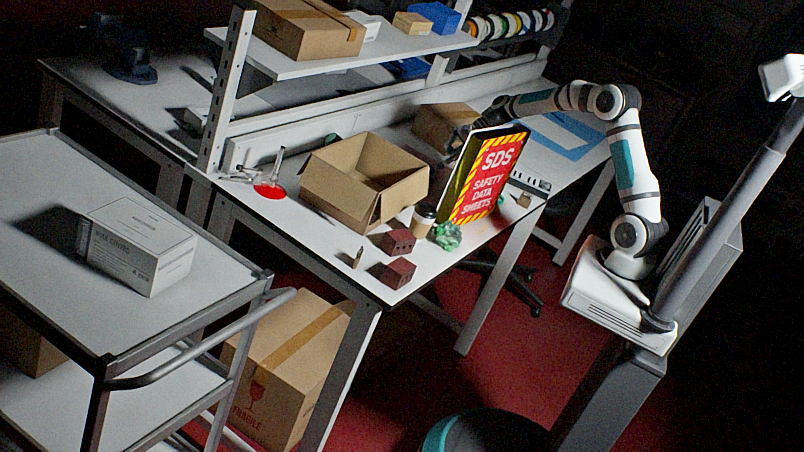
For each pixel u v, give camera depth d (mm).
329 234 1942
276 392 2325
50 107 2211
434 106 2678
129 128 2061
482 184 2173
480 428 2481
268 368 2315
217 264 1761
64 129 3593
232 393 1952
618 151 1937
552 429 2395
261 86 1847
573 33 5090
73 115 3725
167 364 1399
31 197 1732
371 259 1913
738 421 3524
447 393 2968
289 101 2542
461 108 2758
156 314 1556
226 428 2275
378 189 2234
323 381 2368
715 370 3835
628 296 1865
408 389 2908
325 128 2305
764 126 5296
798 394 3927
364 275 1843
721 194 5668
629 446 3092
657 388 3516
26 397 1689
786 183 5232
